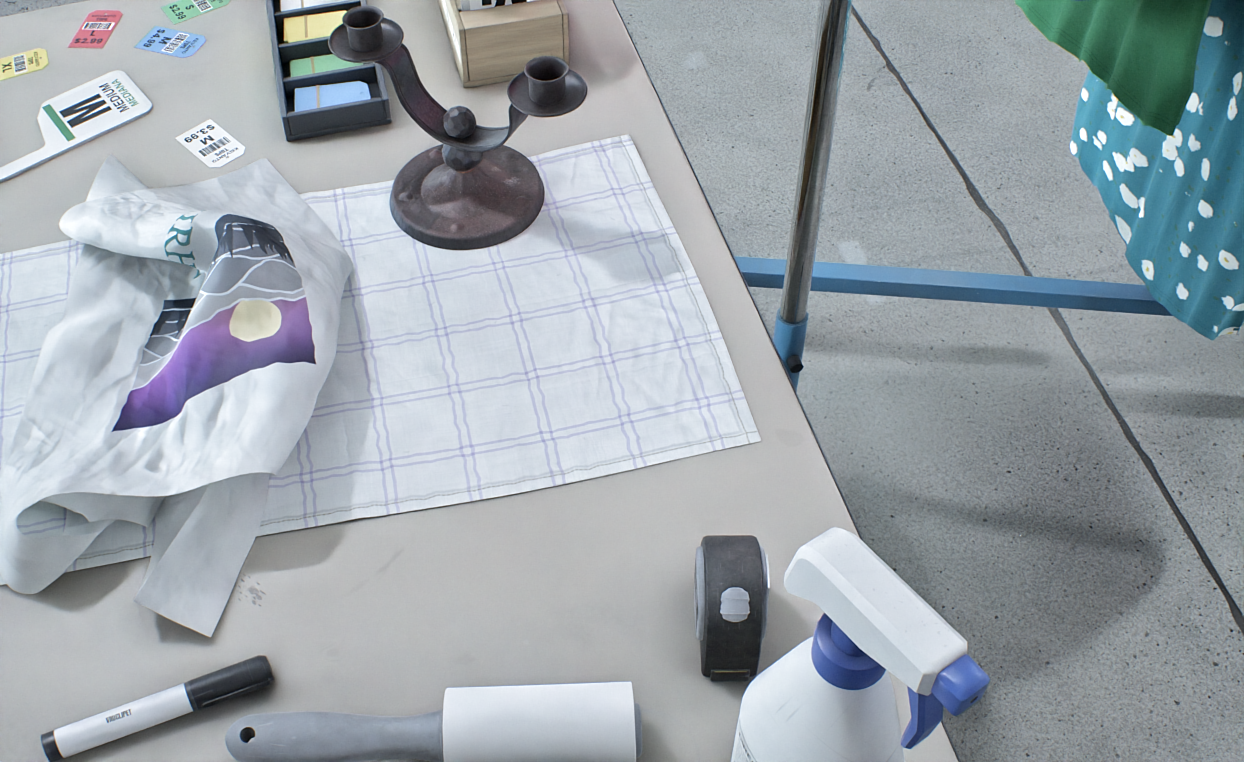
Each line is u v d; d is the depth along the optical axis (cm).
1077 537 178.1
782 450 87.3
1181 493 182.7
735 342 93.5
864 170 227.8
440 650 77.6
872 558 52.3
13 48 117.9
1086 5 131.3
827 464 86.8
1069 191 224.7
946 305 206.8
